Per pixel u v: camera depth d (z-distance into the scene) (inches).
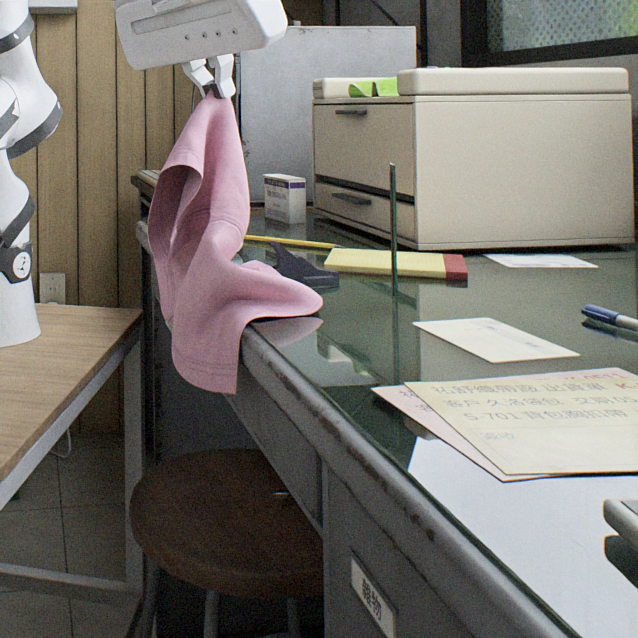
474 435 17.22
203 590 51.12
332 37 58.06
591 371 21.34
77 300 87.15
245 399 29.15
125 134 88.30
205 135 29.99
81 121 87.74
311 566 31.65
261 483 38.65
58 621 55.09
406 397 19.58
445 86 38.75
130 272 87.94
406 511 15.08
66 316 49.66
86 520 68.54
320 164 51.03
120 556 63.00
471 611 12.88
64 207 87.25
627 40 46.28
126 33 32.64
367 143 43.98
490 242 38.83
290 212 48.73
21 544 64.87
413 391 19.90
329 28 58.11
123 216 88.02
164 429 51.09
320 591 31.42
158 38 31.34
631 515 12.91
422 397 19.48
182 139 29.52
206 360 28.95
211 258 28.23
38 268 86.96
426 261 35.10
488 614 12.40
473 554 13.25
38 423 32.84
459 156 38.74
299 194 48.92
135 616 47.94
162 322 51.27
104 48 88.28
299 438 23.37
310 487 22.48
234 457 41.54
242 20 27.74
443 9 65.18
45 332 46.16
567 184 39.39
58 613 55.97
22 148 46.39
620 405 18.85
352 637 19.62
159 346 51.20
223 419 51.58
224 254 29.17
